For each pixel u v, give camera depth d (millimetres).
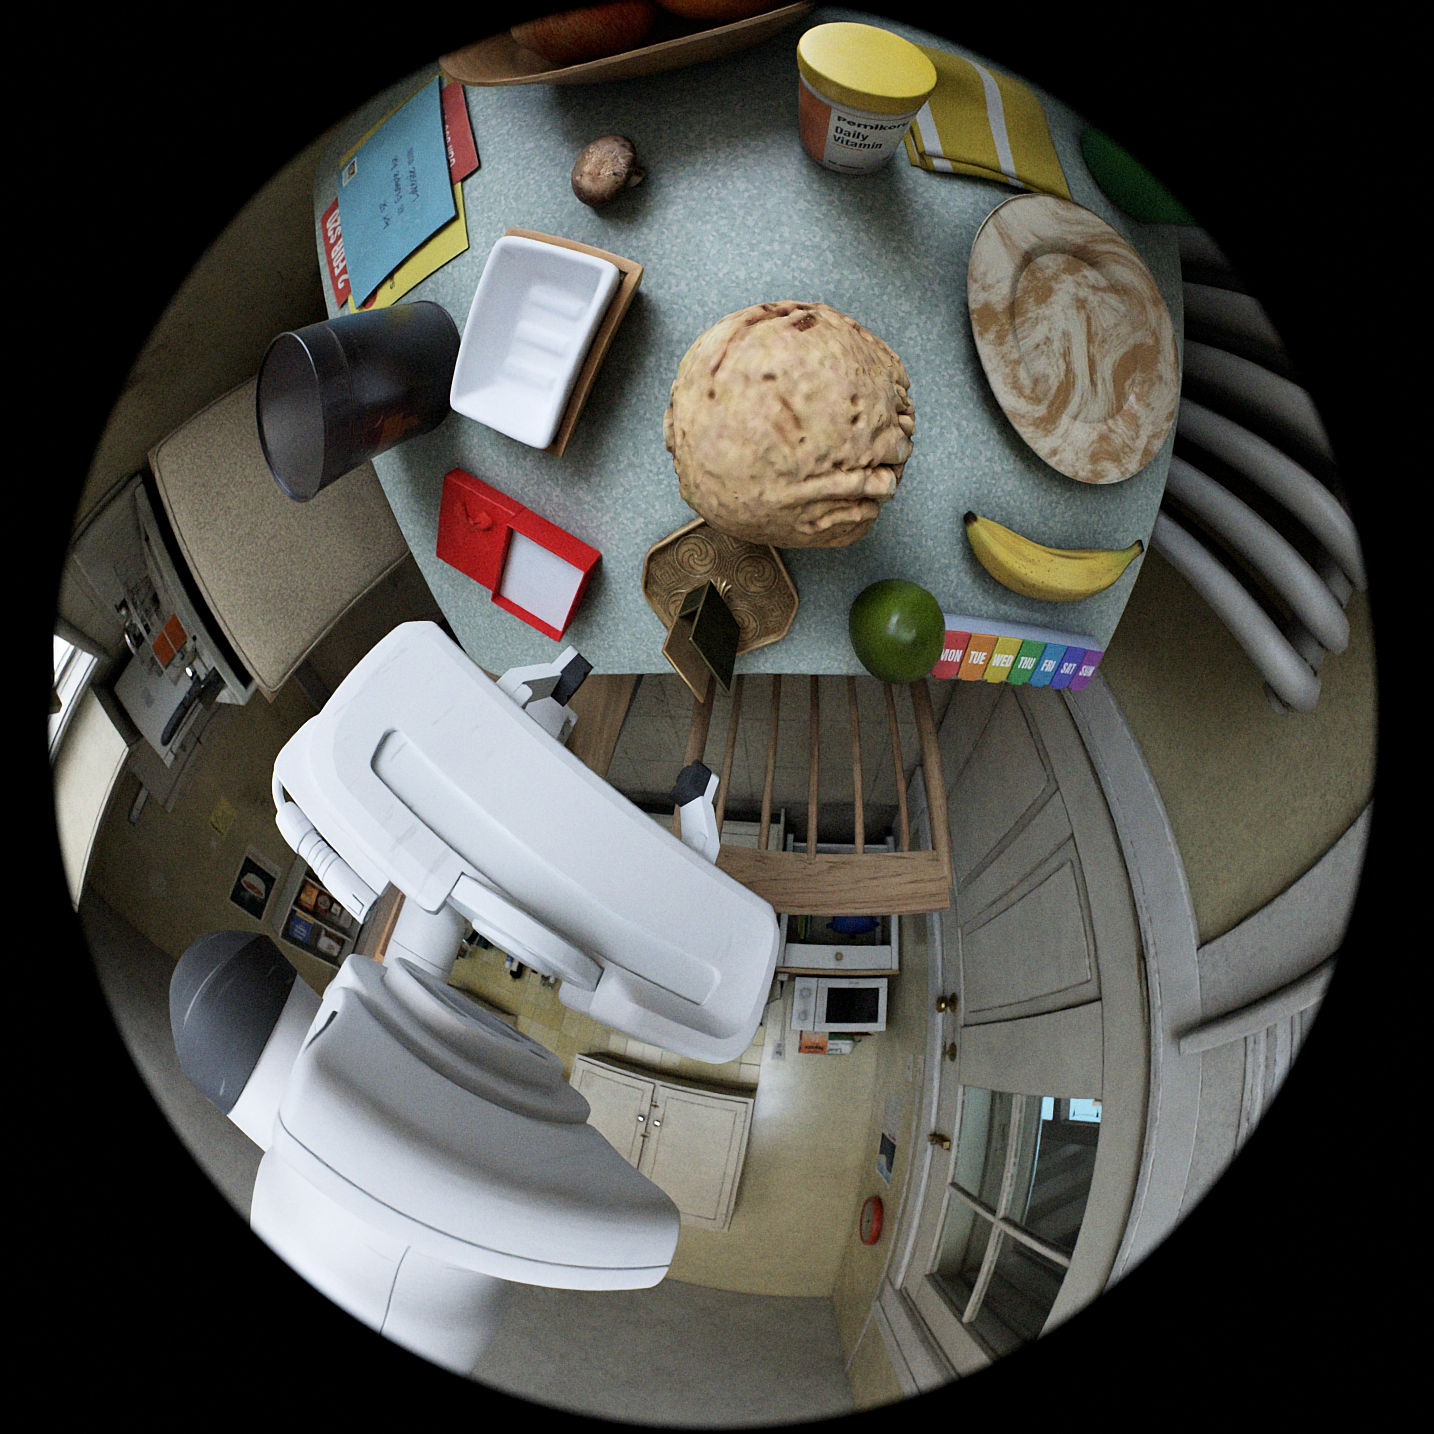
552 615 314
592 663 376
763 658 336
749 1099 1236
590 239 116
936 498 207
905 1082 1000
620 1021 90
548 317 142
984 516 204
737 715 611
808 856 478
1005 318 101
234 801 1227
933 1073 783
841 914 429
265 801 1537
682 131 56
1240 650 130
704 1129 1141
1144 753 327
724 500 142
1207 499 92
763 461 123
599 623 338
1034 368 119
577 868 115
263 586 247
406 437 179
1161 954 196
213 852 941
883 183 68
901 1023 1255
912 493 210
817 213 95
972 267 85
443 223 78
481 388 166
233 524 175
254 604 238
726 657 246
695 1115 1193
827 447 116
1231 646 146
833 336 98
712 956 130
